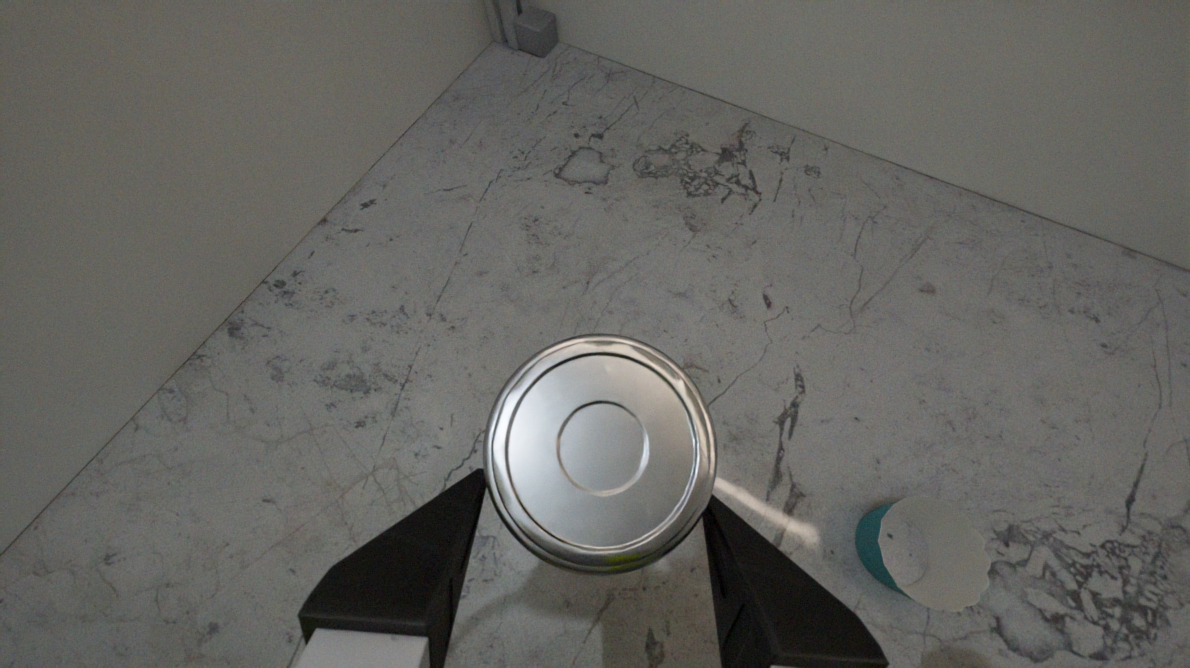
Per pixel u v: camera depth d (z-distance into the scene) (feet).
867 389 1.295
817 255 1.470
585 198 1.587
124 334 1.213
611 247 1.506
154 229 1.164
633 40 1.726
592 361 0.462
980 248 1.461
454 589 0.370
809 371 1.321
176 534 1.202
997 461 1.209
